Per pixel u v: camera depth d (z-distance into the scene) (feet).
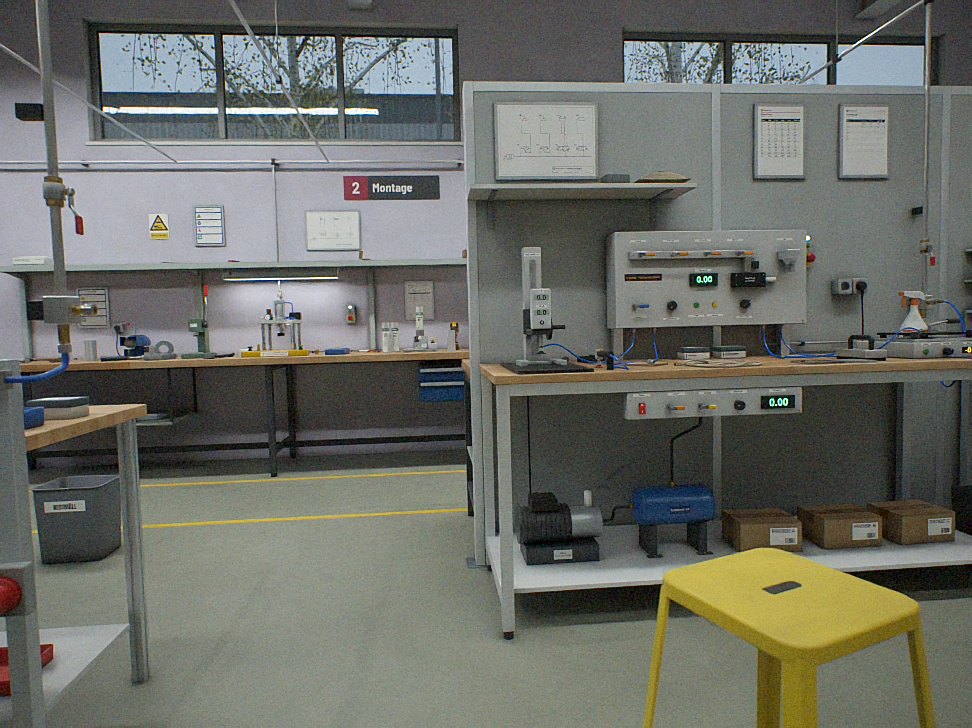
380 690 5.843
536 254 7.877
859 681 5.787
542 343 7.955
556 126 8.496
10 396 4.030
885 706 5.406
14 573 3.991
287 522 11.069
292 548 9.734
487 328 8.614
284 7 16.187
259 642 6.807
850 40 17.902
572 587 6.880
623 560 7.548
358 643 6.730
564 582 6.949
